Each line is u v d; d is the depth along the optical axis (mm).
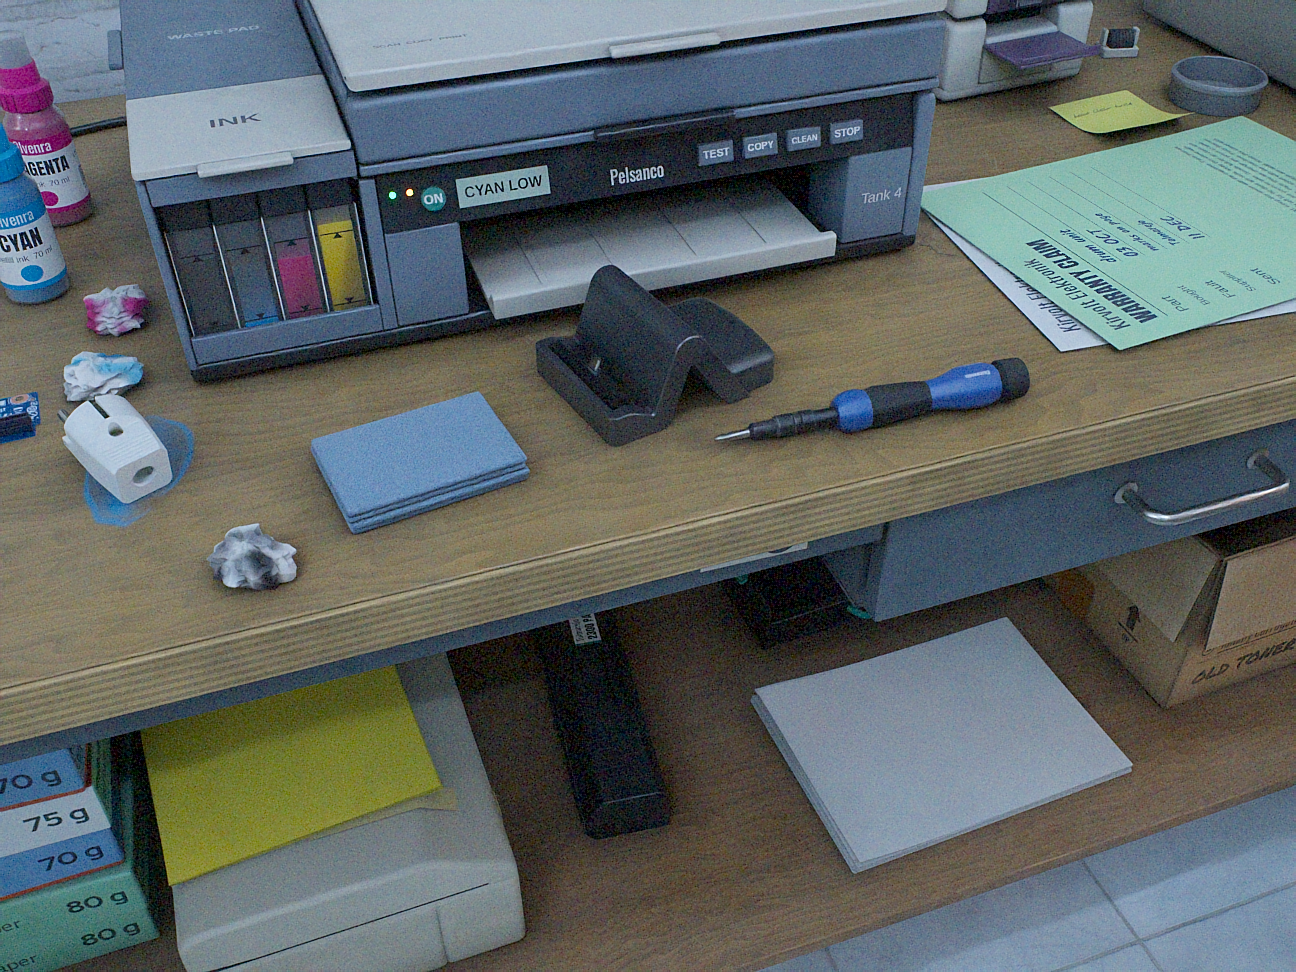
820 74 681
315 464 620
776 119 696
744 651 1277
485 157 644
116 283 760
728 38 651
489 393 666
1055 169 864
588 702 1159
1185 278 746
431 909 949
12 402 663
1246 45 995
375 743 999
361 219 665
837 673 1240
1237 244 778
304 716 1021
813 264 759
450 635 624
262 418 651
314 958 933
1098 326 705
